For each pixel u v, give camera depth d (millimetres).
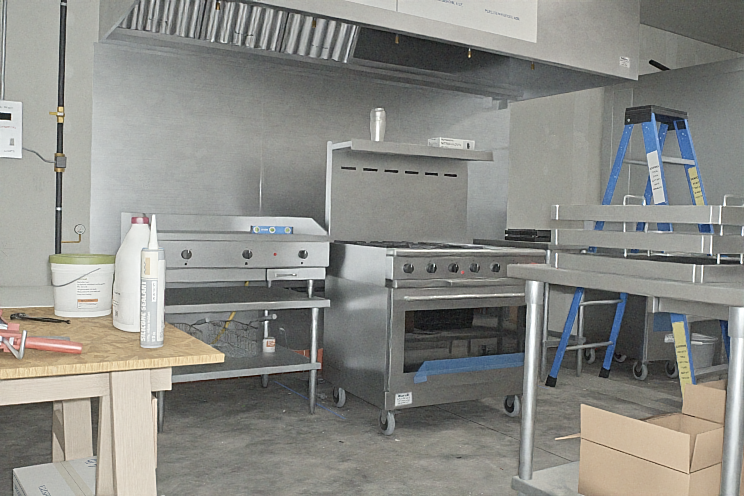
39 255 3741
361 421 3540
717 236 1551
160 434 3212
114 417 1591
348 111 4701
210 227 3971
